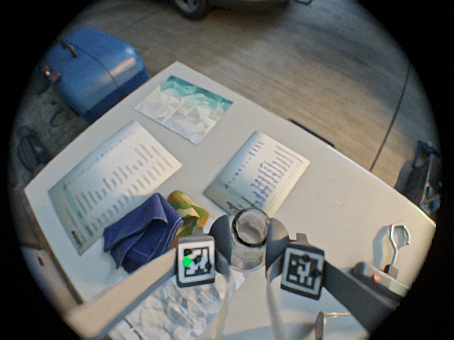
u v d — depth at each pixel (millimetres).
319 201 394
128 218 367
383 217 371
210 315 316
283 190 406
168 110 521
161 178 432
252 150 451
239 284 336
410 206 375
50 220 402
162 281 78
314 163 432
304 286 83
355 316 55
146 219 339
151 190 421
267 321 308
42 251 955
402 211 372
